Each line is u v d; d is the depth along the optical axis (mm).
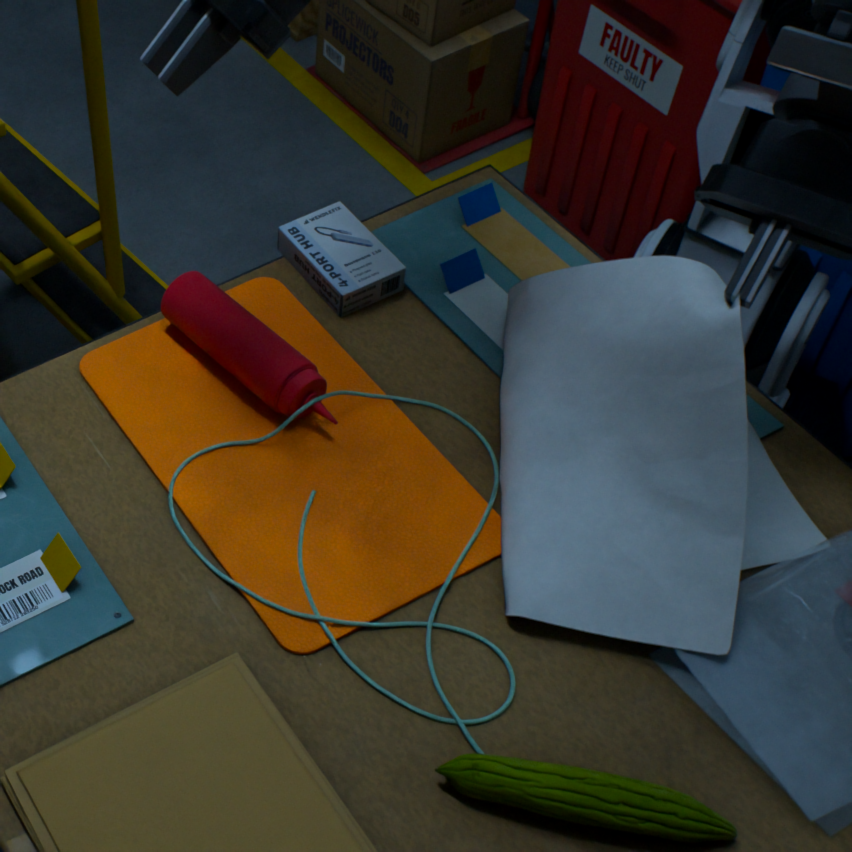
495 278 1271
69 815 970
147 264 2571
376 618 1057
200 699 1018
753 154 972
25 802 981
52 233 1779
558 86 2309
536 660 1024
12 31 3095
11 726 1034
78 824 965
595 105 2254
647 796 915
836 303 1962
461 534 1096
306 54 2930
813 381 2026
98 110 1685
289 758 981
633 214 2285
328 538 1107
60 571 1102
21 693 1051
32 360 2445
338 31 2722
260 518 1126
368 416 1182
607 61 2179
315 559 1095
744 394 968
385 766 983
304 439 1173
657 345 1013
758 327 1476
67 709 1038
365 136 2739
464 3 2466
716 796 945
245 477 1154
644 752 970
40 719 1035
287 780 971
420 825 953
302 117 2798
